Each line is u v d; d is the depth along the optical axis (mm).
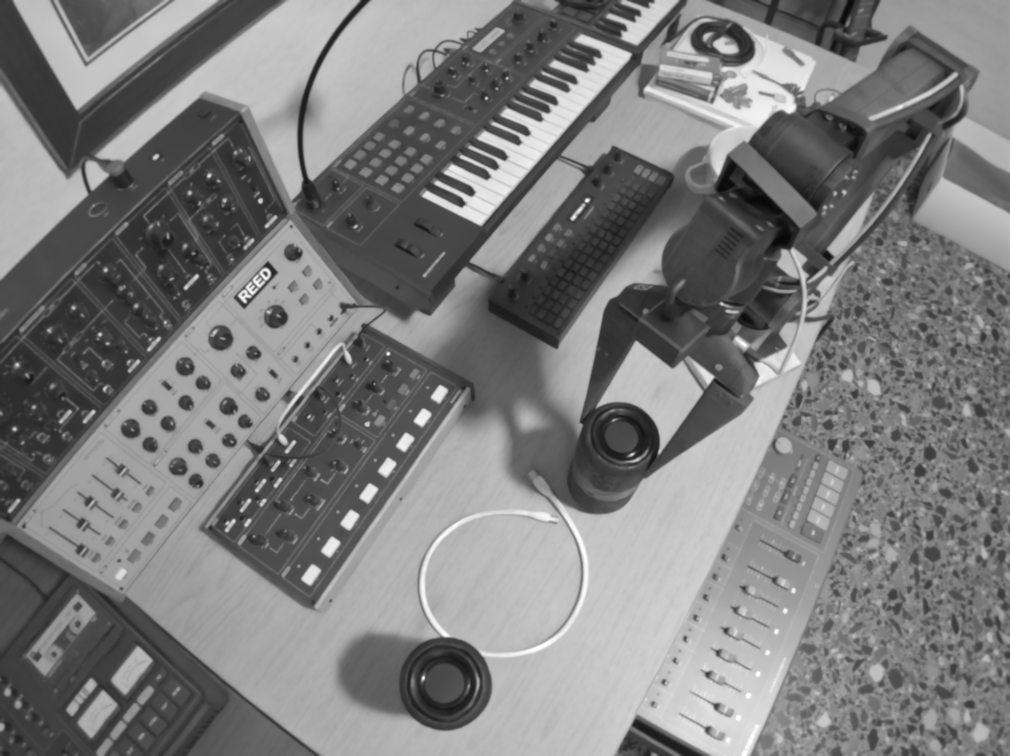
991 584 1434
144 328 580
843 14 2287
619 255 920
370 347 821
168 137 561
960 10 1812
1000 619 1393
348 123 1065
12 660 600
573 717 663
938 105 562
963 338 1760
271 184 644
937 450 1599
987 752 1253
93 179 691
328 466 748
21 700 582
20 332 468
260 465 747
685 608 716
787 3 1986
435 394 789
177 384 631
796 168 441
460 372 851
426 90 961
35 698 584
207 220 586
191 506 659
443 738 651
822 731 1295
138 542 621
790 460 1044
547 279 885
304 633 698
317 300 734
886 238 1923
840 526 993
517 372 852
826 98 1117
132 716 581
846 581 1448
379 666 684
